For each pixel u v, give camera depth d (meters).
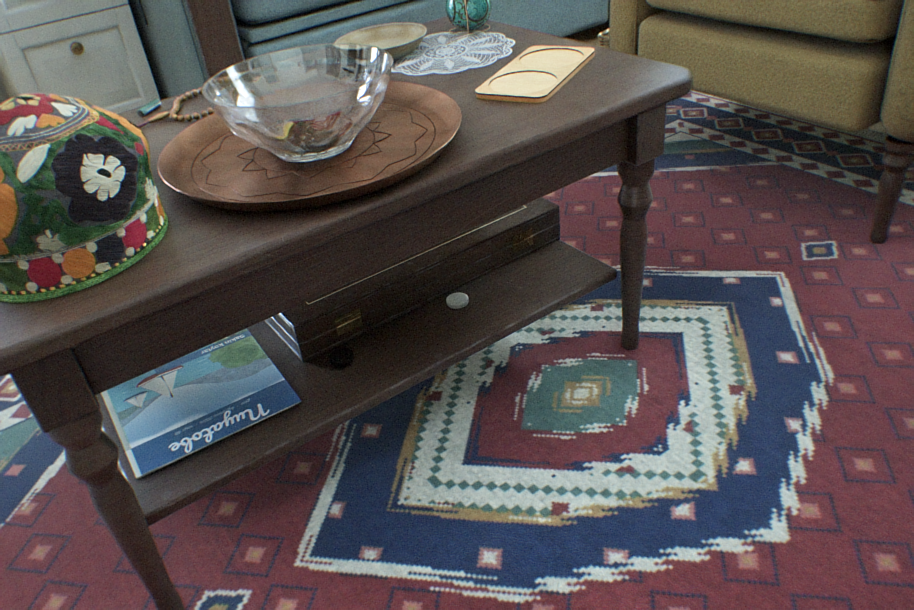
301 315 1.056
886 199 1.365
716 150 1.821
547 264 1.212
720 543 0.927
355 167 0.844
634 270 1.154
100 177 0.676
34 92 2.042
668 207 1.621
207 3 1.850
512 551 0.951
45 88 2.059
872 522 0.927
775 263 1.404
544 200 1.255
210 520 1.048
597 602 0.881
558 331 1.309
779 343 1.219
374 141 0.901
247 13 1.923
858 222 1.488
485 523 0.991
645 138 1.022
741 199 1.614
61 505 1.103
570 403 1.159
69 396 0.712
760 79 1.430
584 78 1.010
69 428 0.728
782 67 1.384
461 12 1.207
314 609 0.915
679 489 1.001
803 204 1.568
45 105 0.688
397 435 1.144
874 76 1.272
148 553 0.855
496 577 0.923
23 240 0.661
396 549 0.974
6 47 1.964
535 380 1.212
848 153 1.732
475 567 0.938
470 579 0.925
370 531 1.002
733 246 1.467
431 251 1.160
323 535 1.005
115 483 0.793
